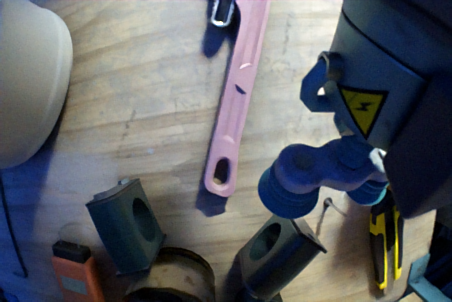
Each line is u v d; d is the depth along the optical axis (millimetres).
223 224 242
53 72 191
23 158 204
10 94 140
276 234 224
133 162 238
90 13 228
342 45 69
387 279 239
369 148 98
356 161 106
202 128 236
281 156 115
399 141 58
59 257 223
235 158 222
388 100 59
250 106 235
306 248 170
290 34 230
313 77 74
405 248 247
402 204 55
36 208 242
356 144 99
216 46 231
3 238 246
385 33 51
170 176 239
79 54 231
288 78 233
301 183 107
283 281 172
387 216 235
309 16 229
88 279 221
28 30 144
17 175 240
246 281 180
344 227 243
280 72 233
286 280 172
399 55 50
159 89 234
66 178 239
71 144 237
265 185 130
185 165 238
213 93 234
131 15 228
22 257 248
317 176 108
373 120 66
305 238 169
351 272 248
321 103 82
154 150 237
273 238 226
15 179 240
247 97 217
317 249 170
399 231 228
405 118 59
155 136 236
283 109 235
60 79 202
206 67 232
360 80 65
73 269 220
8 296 251
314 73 74
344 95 73
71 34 229
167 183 239
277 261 173
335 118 91
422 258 245
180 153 238
